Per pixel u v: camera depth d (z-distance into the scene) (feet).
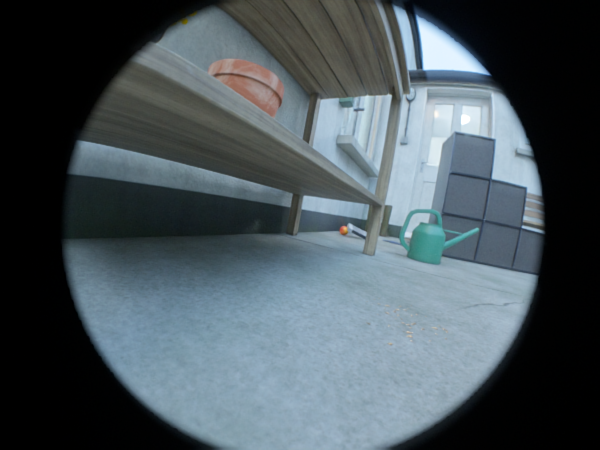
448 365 0.776
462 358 0.828
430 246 3.346
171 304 0.915
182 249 1.801
